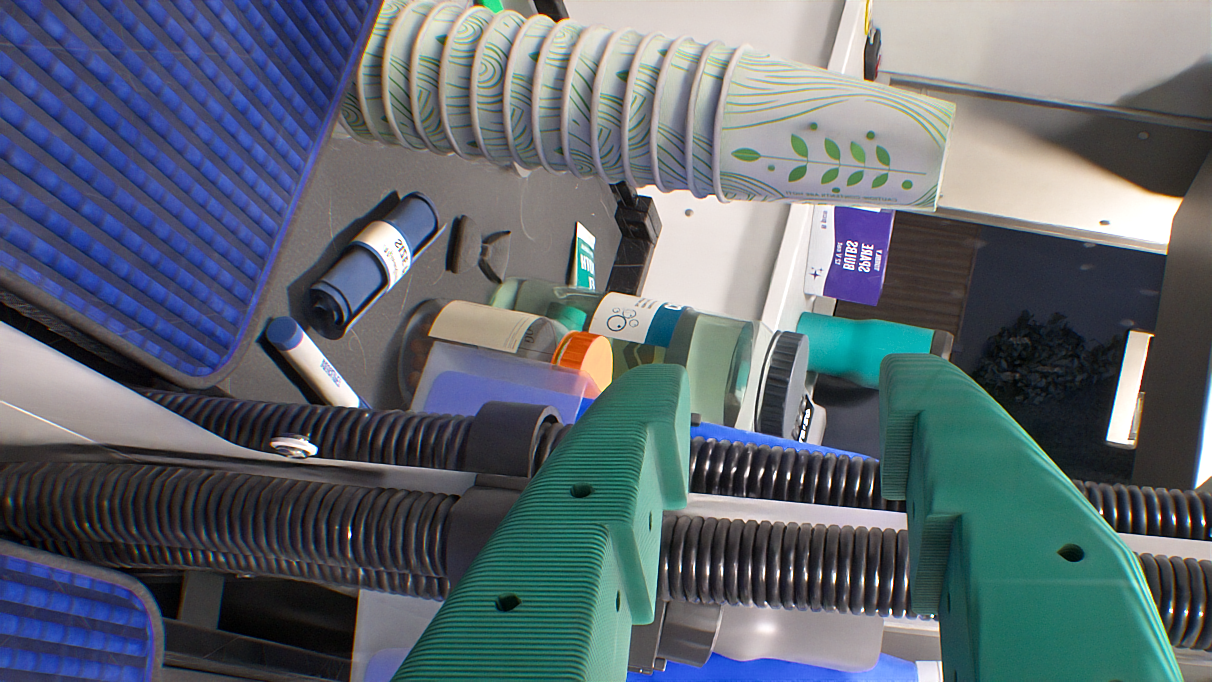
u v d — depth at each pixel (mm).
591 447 78
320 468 398
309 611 809
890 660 465
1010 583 68
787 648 410
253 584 697
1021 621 66
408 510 368
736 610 406
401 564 368
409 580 394
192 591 623
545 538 73
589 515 74
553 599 69
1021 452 76
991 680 64
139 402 338
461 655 67
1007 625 66
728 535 354
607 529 74
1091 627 66
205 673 566
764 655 414
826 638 407
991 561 70
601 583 72
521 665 66
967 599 68
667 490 87
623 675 80
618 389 84
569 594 69
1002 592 68
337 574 401
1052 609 67
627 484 76
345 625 884
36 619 360
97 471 386
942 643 80
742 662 458
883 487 88
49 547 416
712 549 352
